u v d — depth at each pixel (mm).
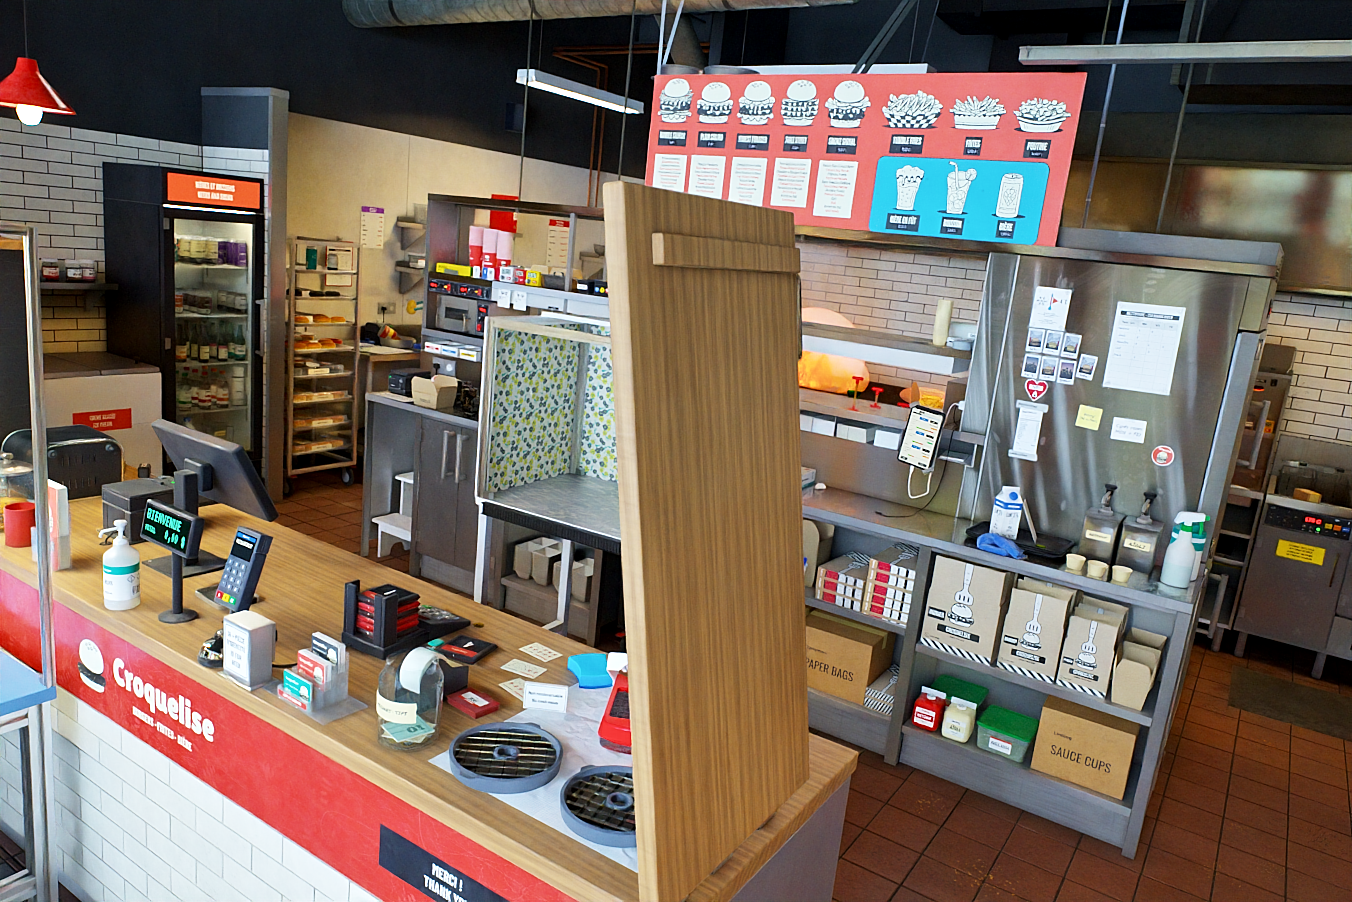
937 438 3593
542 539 4809
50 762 2246
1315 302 5313
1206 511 3258
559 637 2257
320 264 6722
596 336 3120
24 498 2838
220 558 2507
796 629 1601
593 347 3859
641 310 1199
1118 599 3101
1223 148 4330
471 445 4642
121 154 5477
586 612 4371
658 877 1271
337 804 1750
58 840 2447
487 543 3526
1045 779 3307
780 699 1559
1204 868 3170
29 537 2468
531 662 2112
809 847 1738
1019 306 3507
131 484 2639
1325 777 3869
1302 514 4789
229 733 1924
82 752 2307
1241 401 3161
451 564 4827
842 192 3837
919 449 3648
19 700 2148
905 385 6670
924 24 6289
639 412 1202
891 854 3072
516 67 7896
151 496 2589
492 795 1607
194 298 5529
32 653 2385
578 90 6617
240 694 1872
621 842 1499
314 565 2548
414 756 1699
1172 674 3038
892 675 3804
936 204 3637
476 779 1609
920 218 3677
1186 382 3240
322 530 5571
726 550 1396
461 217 5288
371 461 5128
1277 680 4798
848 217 3836
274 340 5749
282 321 5768
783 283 1523
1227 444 3199
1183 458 3274
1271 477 5327
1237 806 3579
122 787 2219
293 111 6312
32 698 2171
